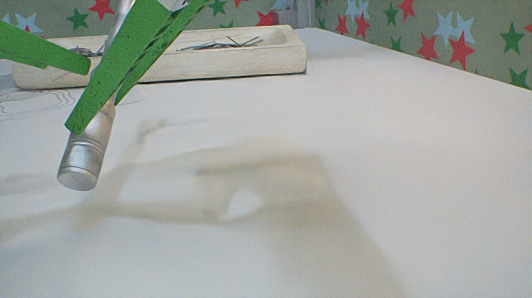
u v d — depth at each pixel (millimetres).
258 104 687
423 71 801
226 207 435
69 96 755
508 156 504
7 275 360
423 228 392
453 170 481
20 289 345
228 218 418
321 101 687
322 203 434
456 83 735
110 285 345
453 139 548
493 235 380
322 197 444
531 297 316
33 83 780
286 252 371
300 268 353
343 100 686
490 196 433
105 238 399
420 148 530
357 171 488
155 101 719
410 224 398
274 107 672
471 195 436
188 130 608
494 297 318
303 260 361
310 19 1179
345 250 370
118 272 358
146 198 456
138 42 345
